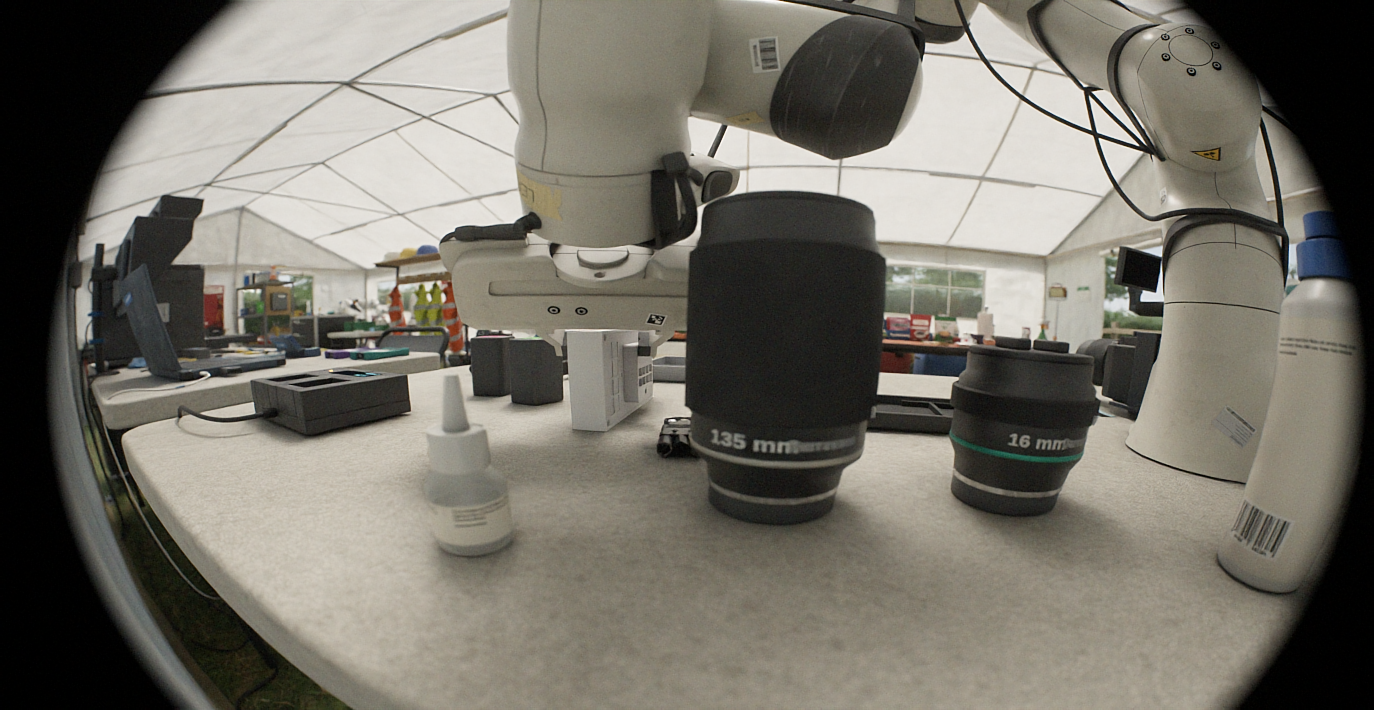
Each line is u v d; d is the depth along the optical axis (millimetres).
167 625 412
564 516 173
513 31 113
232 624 547
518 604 110
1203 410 186
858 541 156
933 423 318
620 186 175
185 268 751
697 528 169
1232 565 80
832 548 152
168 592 520
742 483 171
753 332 148
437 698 66
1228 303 165
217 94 990
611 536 159
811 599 119
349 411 275
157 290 664
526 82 130
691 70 140
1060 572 116
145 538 670
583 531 161
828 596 121
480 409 369
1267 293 140
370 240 6127
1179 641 62
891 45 138
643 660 91
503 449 259
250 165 2598
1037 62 1940
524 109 147
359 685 66
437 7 1166
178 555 687
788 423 151
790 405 150
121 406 257
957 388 188
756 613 113
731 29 152
